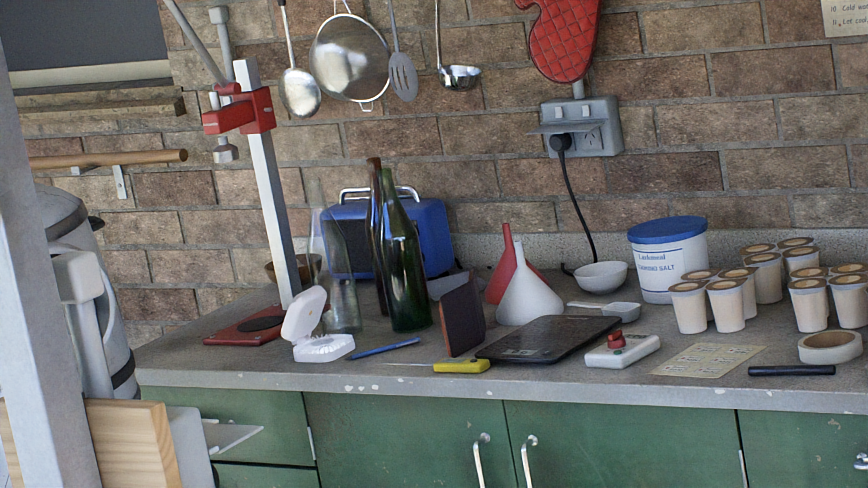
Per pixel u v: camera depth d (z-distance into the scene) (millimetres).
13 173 1458
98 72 4682
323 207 4309
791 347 3271
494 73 3970
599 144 3820
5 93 1453
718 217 3785
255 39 4285
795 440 3120
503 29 3930
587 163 3908
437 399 3490
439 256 4044
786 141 3667
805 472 3126
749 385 3129
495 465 3460
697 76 3725
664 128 3795
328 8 4151
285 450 3723
